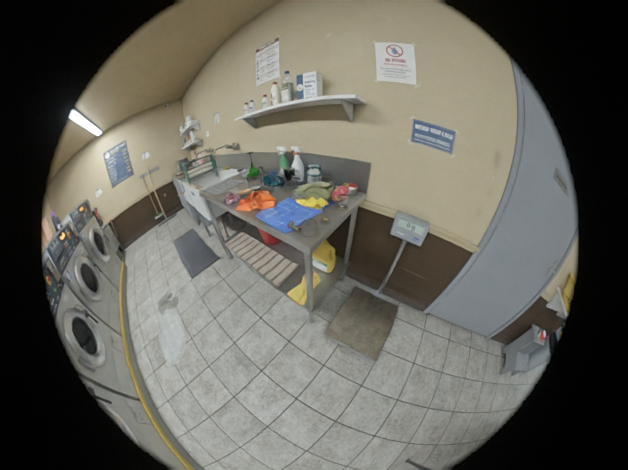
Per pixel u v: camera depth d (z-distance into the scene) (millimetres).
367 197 958
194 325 1029
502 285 478
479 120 277
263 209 787
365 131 725
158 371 554
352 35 334
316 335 1058
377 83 504
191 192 1401
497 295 521
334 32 353
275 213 745
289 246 1508
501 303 493
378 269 1212
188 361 750
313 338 1039
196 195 1286
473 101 239
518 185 246
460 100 291
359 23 242
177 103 1690
